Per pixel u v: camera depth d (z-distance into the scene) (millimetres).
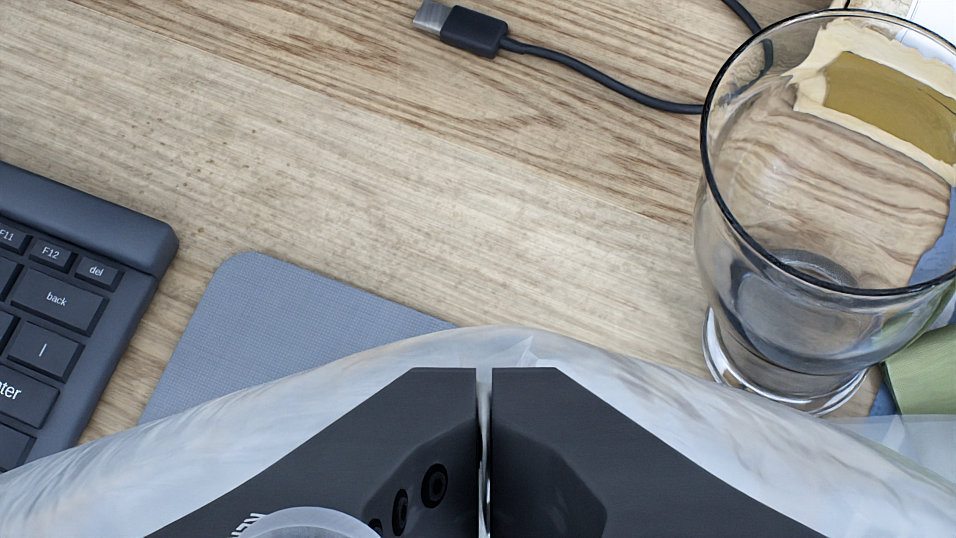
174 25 583
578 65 558
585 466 162
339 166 552
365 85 566
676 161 546
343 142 556
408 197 545
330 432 173
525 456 174
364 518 152
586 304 523
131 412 514
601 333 518
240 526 145
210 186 551
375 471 161
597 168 546
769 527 145
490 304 525
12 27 587
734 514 148
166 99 568
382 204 544
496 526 182
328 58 572
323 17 581
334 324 520
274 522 118
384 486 158
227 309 525
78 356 510
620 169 545
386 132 557
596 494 154
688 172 543
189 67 574
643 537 143
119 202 550
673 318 519
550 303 524
